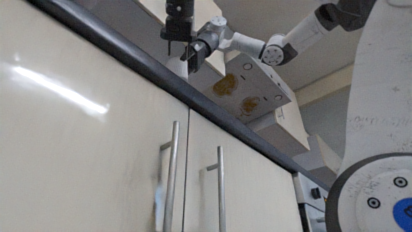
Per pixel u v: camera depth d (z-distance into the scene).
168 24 0.731
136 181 0.347
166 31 0.745
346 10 0.521
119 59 0.414
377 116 0.281
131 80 0.417
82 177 0.292
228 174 0.531
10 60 0.281
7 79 0.271
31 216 0.240
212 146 0.526
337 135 3.591
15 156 0.249
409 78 0.282
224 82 1.522
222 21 0.944
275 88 1.564
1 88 0.263
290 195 0.744
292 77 2.596
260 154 0.693
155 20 1.050
